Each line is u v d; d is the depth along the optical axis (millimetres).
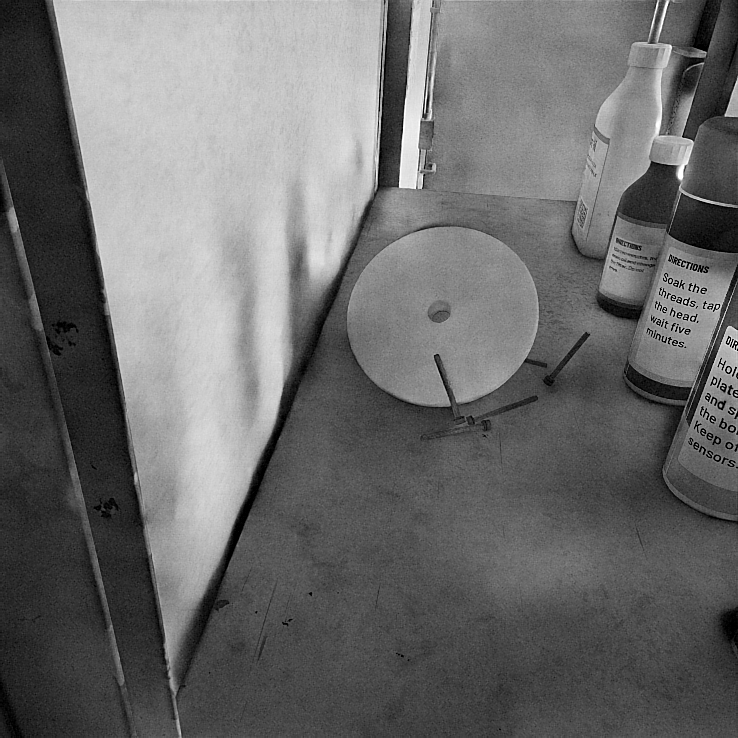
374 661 323
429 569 373
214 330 326
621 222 627
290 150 447
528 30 3339
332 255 680
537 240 843
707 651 337
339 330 612
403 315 523
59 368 142
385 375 511
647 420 510
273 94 390
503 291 509
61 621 151
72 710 170
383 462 451
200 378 313
